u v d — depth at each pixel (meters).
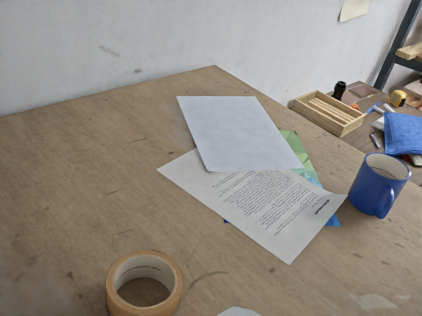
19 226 0.605
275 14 1.291
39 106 0.895
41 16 0.791
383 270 0.646
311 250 0.656
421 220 0.759
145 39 0.993
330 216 0.712
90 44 0.898
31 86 0.856
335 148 0.914
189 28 1.073
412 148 1.471
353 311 0.576
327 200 0.756
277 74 1.493
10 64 0.801
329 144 0.923
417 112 1.841
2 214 0.618
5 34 0.763
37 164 0.720
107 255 0.588
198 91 1.030
